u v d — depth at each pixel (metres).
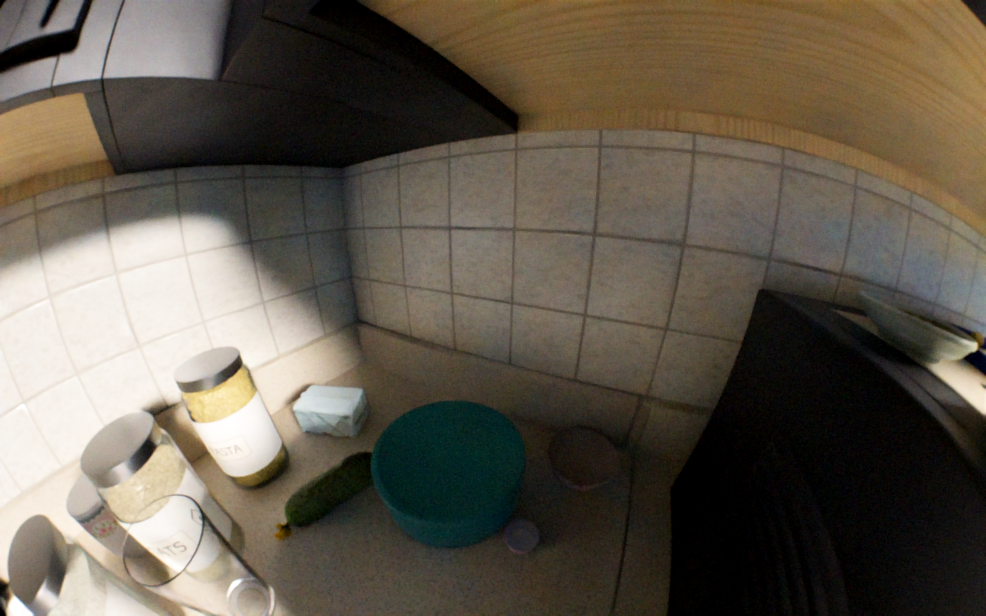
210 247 0.287
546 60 0.169
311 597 0.153
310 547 0.206
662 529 0.240
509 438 0.317
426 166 0.389
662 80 0.169
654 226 0.282
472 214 0.382
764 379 0.152
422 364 0.508
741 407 0.177
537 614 0.168
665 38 0.114
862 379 0.062
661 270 0.294
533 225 0.348
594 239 0.320
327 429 0.367
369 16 0.100
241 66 0.092
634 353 0.339
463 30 0.131
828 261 0.191
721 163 0.225
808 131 0.155
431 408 0.366
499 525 0.254
